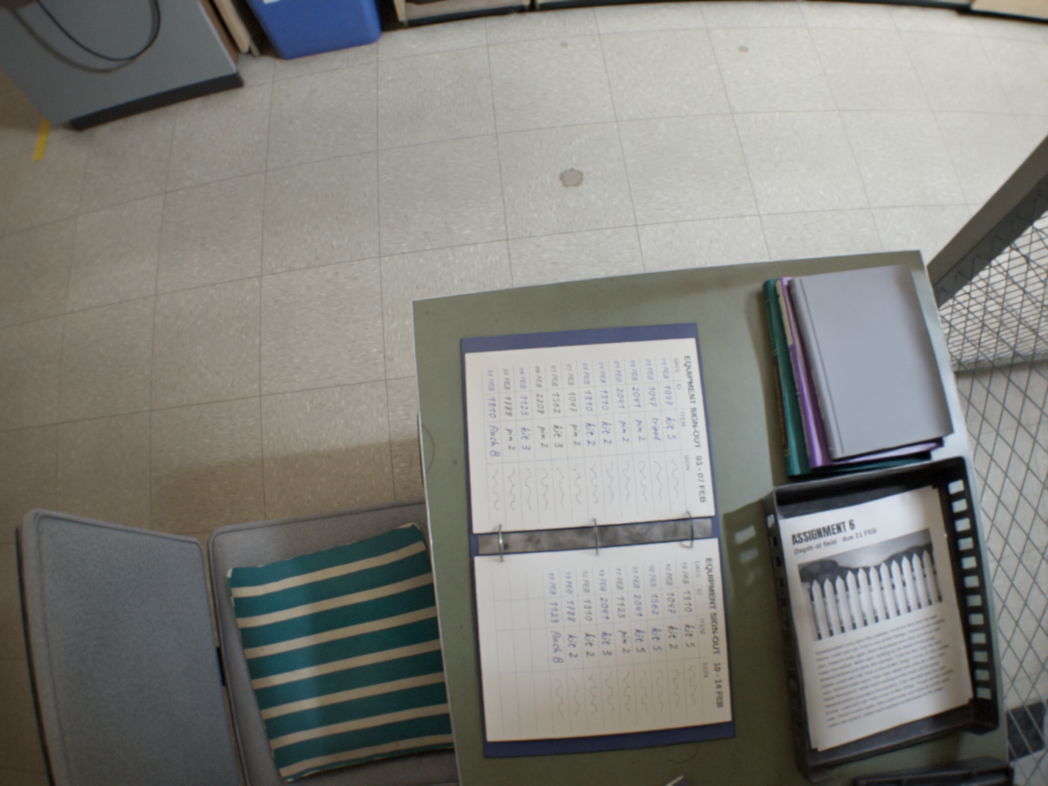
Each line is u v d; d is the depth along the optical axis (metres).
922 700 0.822
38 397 1.727
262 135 1.914
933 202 1.848
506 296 0.976
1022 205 0.801
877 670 0.834
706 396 0.940
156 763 0.848
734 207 1.838
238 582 1.138
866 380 0.871
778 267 0.985
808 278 0.905
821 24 2.005
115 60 1.654
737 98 1.926
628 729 0.828
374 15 1.888
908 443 0.866
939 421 0.857
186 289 1.798
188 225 1.846
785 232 1.821
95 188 1.890
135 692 0.863
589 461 0.914
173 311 1.783
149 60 1.748
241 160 1.894
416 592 1.125
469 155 1.882
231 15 1.740
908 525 0.880
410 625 1.099
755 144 1.888
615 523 0.895
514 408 0.931
